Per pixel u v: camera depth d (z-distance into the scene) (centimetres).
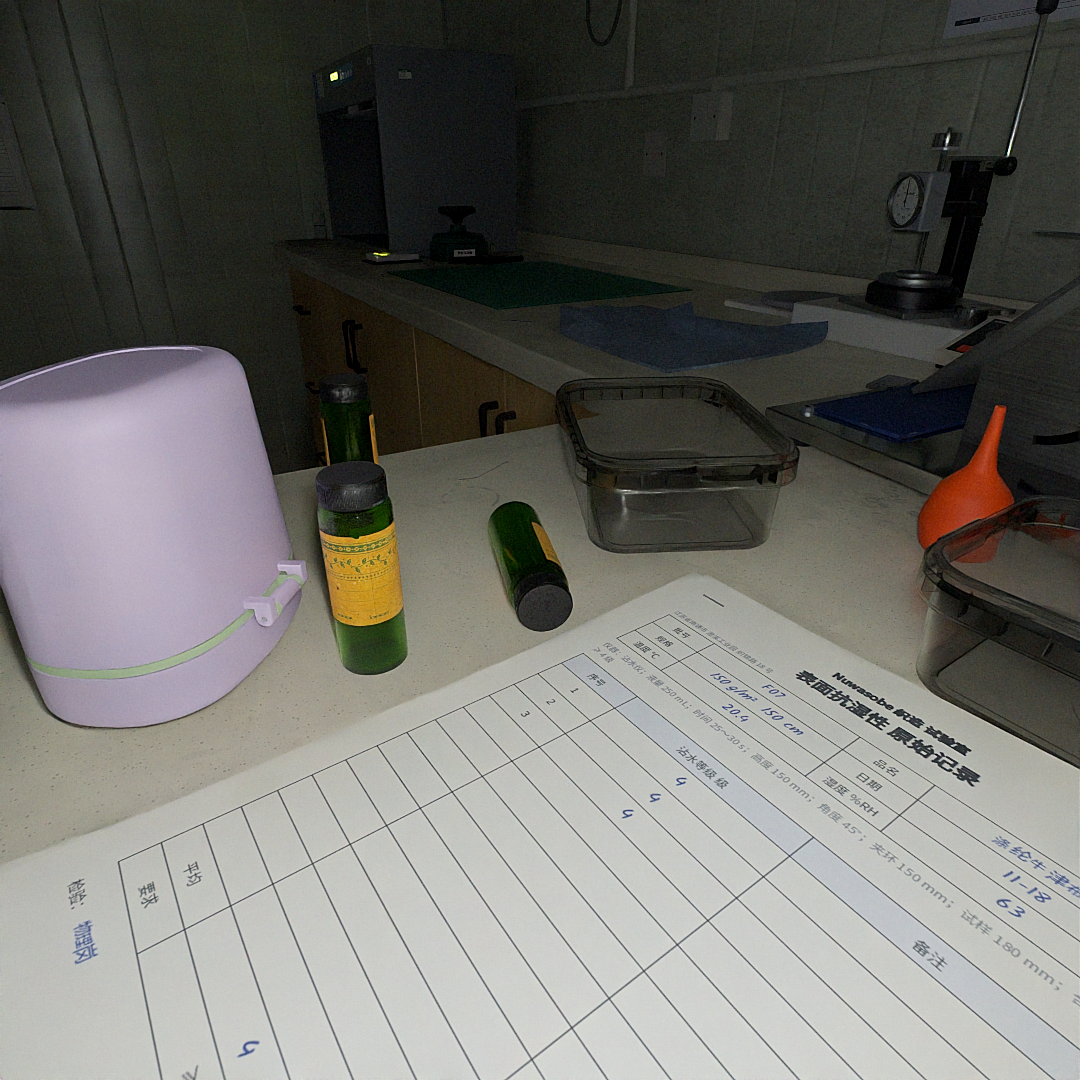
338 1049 15.3
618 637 28.8
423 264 185.8
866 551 45.1
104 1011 16.0
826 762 22.7
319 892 18.6
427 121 186.6
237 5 209.2
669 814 20.8
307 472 57.1
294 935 17.5
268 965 16.9
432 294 140.1
